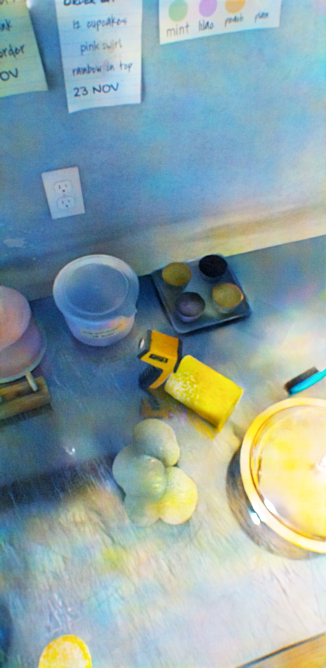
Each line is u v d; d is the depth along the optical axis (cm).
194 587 70.1
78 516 75.1
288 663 140.7
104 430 83.0
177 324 95.5
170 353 74.8
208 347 92.9
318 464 70.4
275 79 80.7
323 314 98.1
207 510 76.2
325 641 144.0
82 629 66.9
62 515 75.1
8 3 59.1
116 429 83.2
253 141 91.2
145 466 68.0
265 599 69.5
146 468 67.9
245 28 70.6
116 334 89.6
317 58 79.7
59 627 66.9
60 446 81.2
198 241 113.0
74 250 102.2
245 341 93.9
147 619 67.7
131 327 94.2
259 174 99.6
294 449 71.8
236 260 105.5
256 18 69.9
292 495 68.1
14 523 74.2
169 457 71.2
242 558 72.5
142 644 66.1
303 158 99.5
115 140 81.3
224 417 79.4
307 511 67.0
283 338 94.6
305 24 73.8
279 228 118.6
